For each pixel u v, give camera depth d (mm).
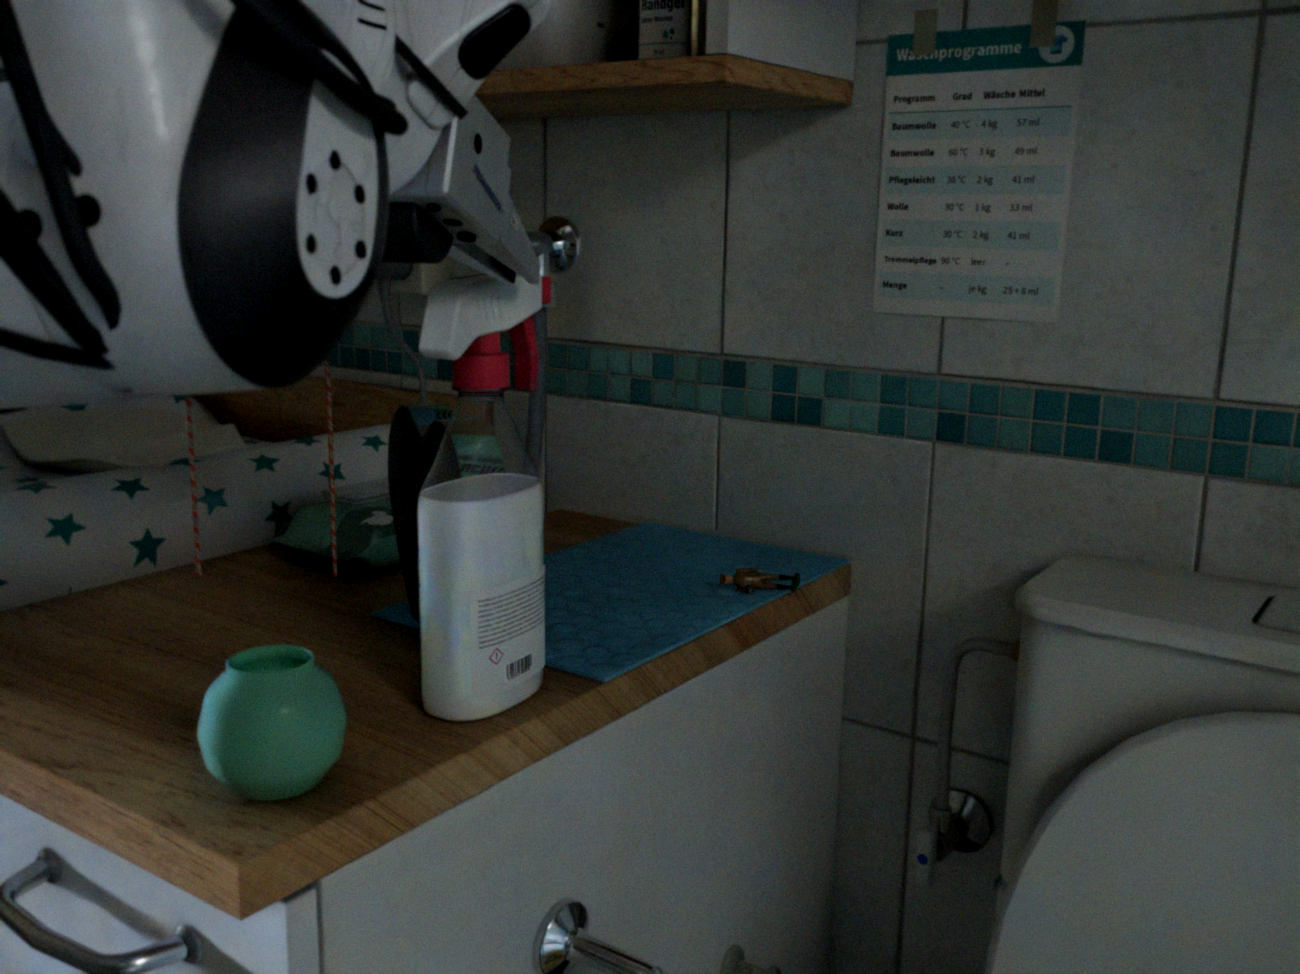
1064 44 862
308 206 336
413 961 641
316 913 582
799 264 1010
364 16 401
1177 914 751
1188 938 749
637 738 790
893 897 1059
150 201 312
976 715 985
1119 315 872
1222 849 734
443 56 431
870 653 1032
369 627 846
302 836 566
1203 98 819
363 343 1329
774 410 1047
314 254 341
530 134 1150
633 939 820
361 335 1329
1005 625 959
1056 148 876
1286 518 831
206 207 314
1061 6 860
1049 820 792
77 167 312
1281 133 796
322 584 942
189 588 926
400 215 498
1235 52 804
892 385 980
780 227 1015
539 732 703
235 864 539
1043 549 931
